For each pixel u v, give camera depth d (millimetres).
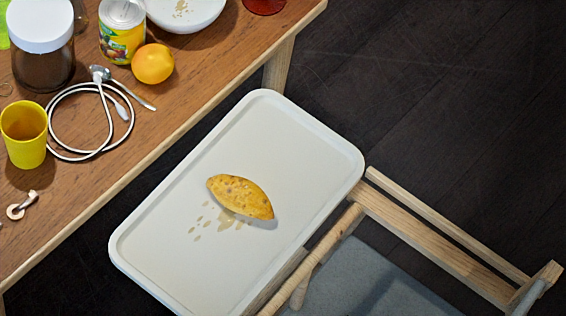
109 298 2730
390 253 2801
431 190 2892
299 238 2006
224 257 1999
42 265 2771
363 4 3186
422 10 3179
